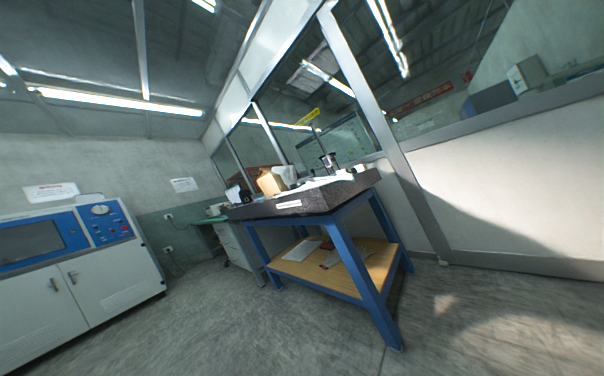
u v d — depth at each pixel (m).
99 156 1.880
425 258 0.956
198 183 2.504
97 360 0.901
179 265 2.026
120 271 1.306
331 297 0.863
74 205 1.275
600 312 0.487
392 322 0.547
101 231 1.322
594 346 0.423
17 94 1.638
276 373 0.576
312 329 0.708
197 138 2.737
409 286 0.787
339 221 0.540
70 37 2.069
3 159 1.463
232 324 0.876
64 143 1.735
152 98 2.477
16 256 1.332
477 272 0.754
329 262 0.845
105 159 1.905
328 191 0.472
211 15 2.544
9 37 1.730
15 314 0.978
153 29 2.516
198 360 0.718
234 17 1.358
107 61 2.249
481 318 0.562
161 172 2.231
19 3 1.867
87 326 1.125
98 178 1.815
